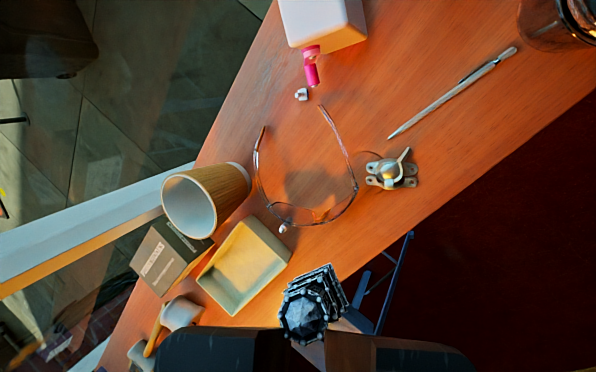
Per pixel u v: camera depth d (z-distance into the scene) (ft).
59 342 4.334
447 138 1.044
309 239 1.480
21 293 15.572
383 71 1.054
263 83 1.273
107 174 8.104
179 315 1.973
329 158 1.269
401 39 0.994
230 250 1.751
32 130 8.963
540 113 0.908
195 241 1.717
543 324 4.532
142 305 2.531
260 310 1.858
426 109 1.025
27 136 9.227
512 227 4.220
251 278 1.762
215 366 0.254
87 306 4.921
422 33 0.963
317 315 0.399
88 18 6.274
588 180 3.655
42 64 5.829
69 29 5.922
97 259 10.271
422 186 1.143
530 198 3.993
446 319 5.226
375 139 1.155
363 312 5.986
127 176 7.742
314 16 0.782
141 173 7.441
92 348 4.501
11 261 1.267
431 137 1.065
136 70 6.229
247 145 1.431
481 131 0.992
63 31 5.793
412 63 1.006
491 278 4.617
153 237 1.641
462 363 0.249
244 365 0.254
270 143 1.370
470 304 4.927
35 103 8.349
